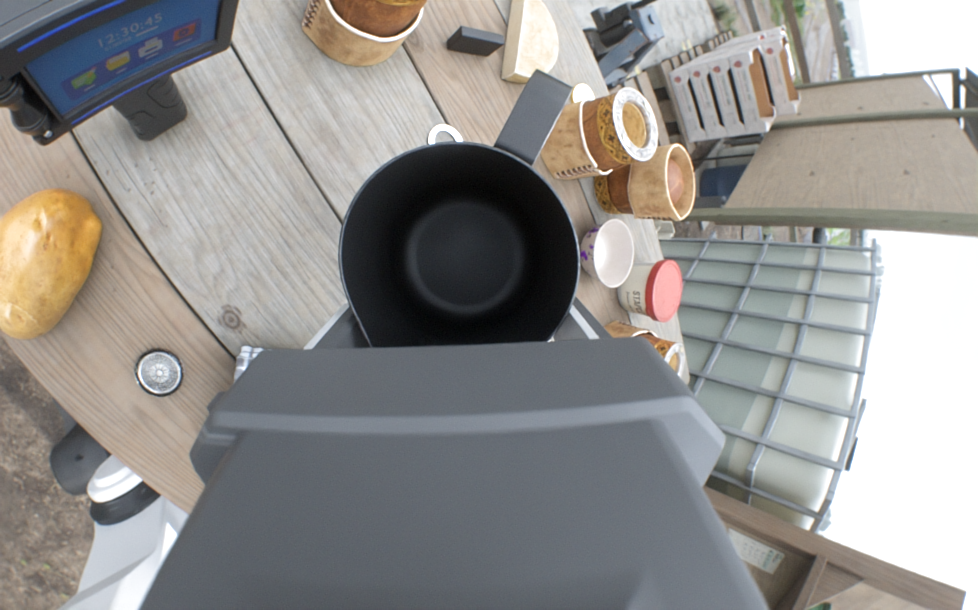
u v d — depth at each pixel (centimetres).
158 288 23.9
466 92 38.1
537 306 16.8
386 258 19.6
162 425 24.7
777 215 119.7
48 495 57.8
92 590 17.2
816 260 97.4
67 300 17.0
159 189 22.9
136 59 11.7
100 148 19.3
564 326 13.0
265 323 29.7
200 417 26.8
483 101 39.6
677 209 48.4
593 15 126.0
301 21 26.8
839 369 66.1
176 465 25.5
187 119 23.2
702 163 236.5
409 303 21.2
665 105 190.1
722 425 73.8
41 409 58.3
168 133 22.5
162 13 10.3
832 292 84.7
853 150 129.0
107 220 20.6
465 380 6.6
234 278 27.7
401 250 21.6
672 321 72.5
